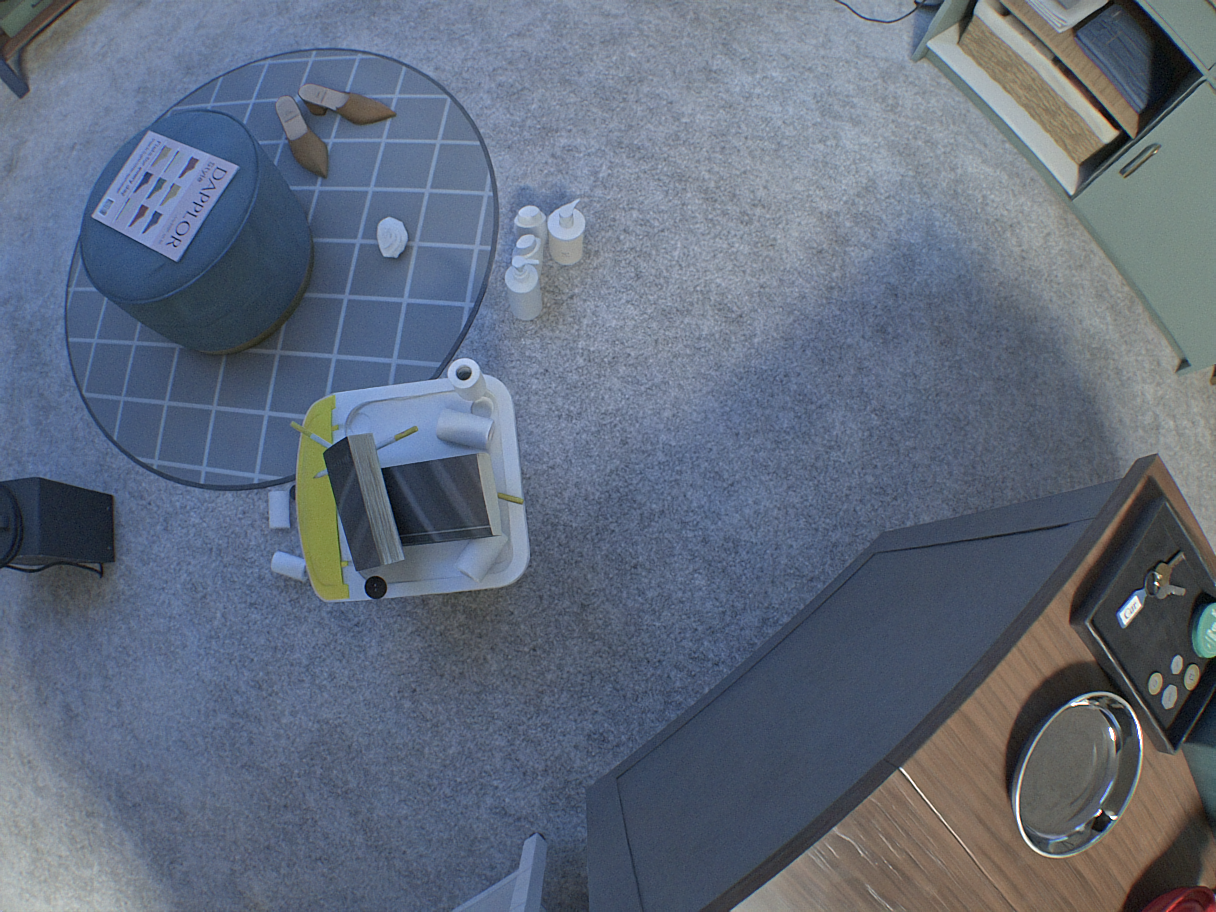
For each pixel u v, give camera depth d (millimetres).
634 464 1515
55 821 1300
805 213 1636
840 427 1540
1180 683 565
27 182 1632
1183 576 587
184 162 1187
